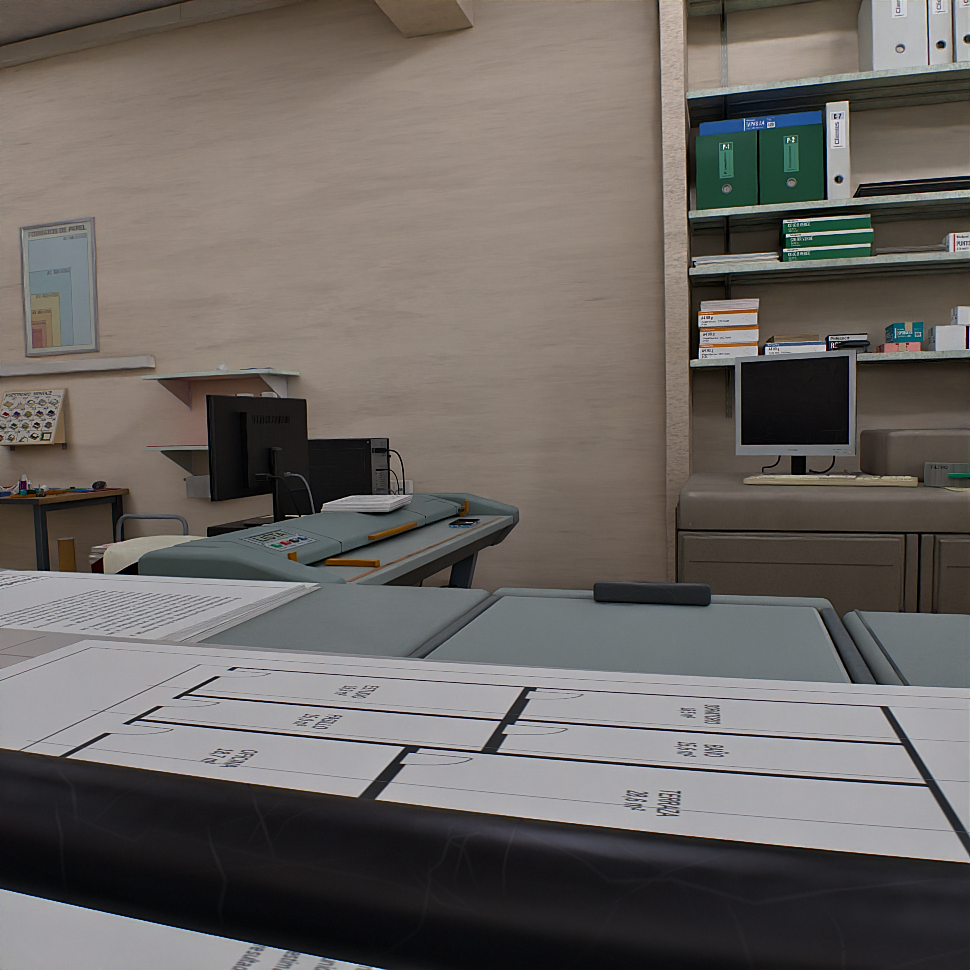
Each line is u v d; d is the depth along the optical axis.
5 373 4.362
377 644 0.470
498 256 3.567
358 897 0.080
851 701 0.289
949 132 3.023
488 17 3.500
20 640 0.402
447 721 0.280
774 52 3.181
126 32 3.970
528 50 3.461
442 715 0.287
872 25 2.779
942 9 2.717
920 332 2.822
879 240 3.125
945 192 2.739
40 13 3.911
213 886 0.085
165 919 0.089
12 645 0.392
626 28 3.338
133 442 4.194
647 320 3.404
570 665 0.420
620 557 3.510
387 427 3.777
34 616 0.519
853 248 2.858
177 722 0.283
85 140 4.151
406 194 3.668
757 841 0.193
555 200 3.477
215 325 4.002
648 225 3.374
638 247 3.392
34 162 4.257
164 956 0.154
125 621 0.501
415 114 3.628
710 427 3.363
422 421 3.725
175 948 0.156
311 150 3.786
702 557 2.156
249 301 3.938
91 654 0.373
